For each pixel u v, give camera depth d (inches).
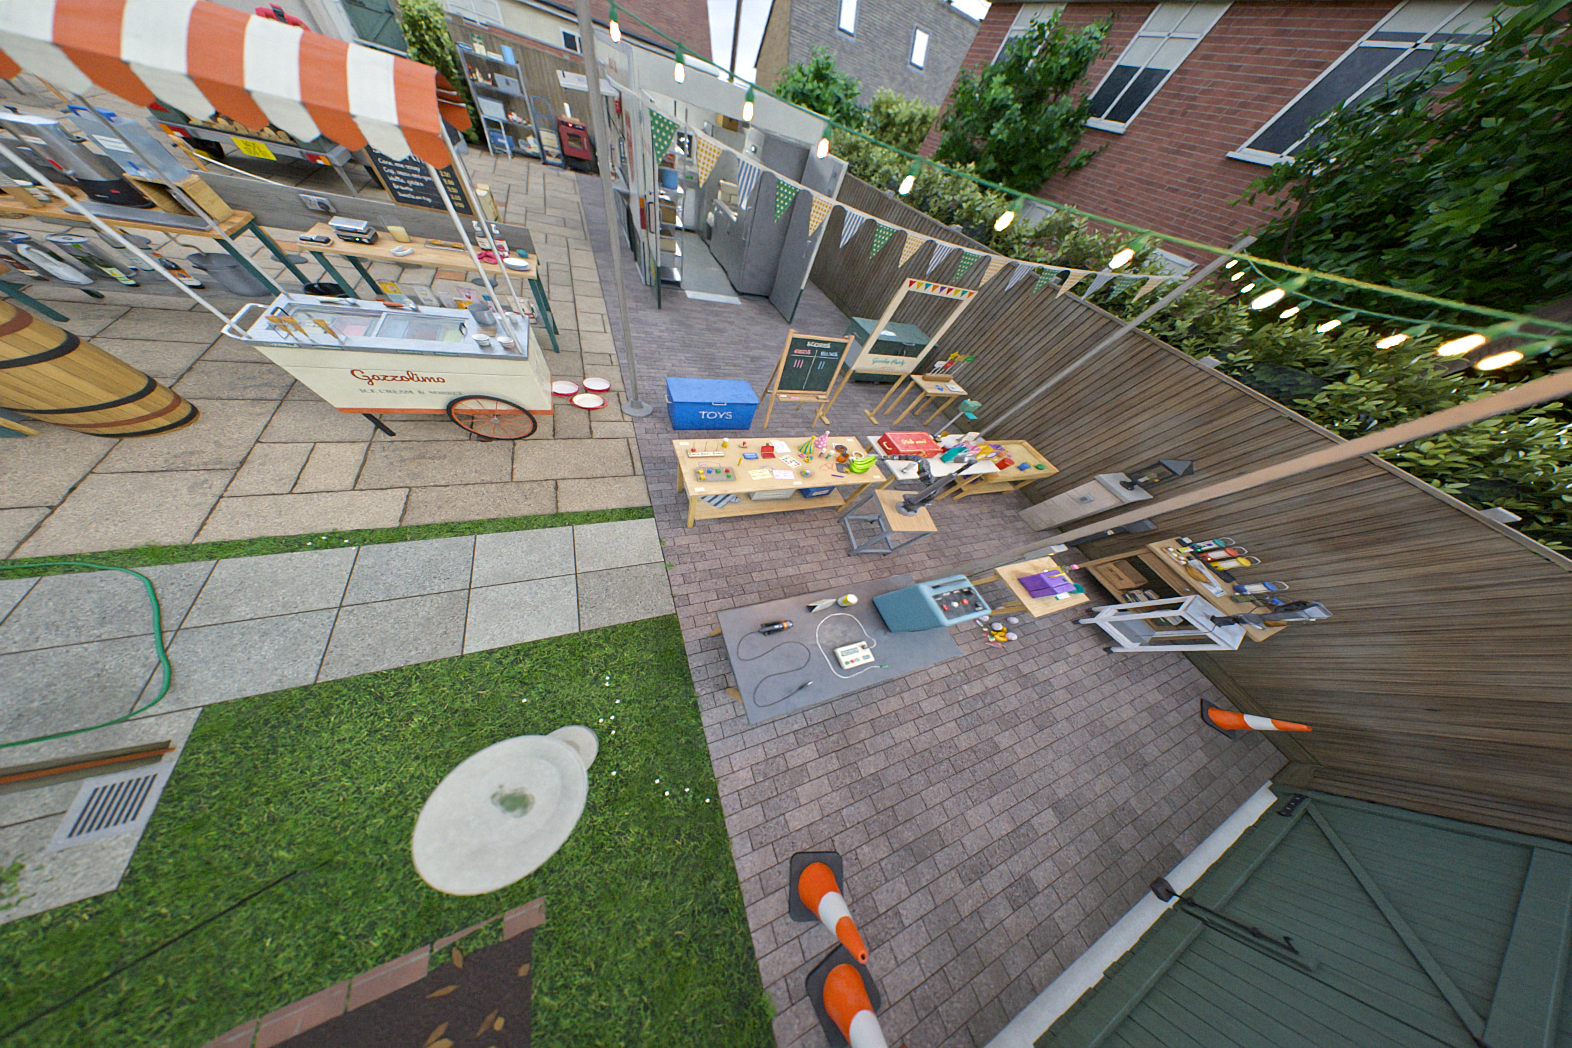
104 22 36.28
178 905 45.52
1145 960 60.99
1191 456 106.34
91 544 67.14
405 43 292.21
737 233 200.29
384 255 97.76
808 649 60.35
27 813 47.32
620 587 85.86
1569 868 59.48
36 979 40.73
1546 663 68.32
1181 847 78.84
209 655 61.18
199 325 106.21
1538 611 68.18
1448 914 57.85
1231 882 70.71
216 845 49.28
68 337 68.51
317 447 90.40
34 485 70.94
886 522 89.85
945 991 56.84
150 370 92.99
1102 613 109.09
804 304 238.77
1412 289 109.68
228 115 40.64
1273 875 70.85
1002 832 72.56
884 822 68.96
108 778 50.61
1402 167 128.79
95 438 79.22
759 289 220.09
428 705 63.89
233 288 101.01
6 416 76.07
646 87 130.46
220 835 49.88
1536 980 47.82
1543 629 68.06
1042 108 230.28
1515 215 97.84
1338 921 60.53
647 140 132.93
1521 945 51.57
